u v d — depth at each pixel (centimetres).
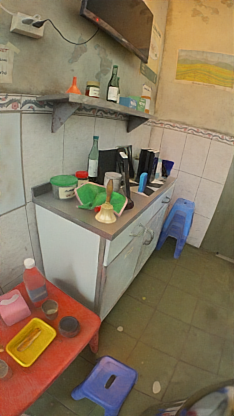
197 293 137.0
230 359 83.0
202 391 32.7
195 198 177.2
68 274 88.4
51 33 47.6
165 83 144.6
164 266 164.5
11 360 46.4
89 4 42.0
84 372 78.2
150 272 156.2
